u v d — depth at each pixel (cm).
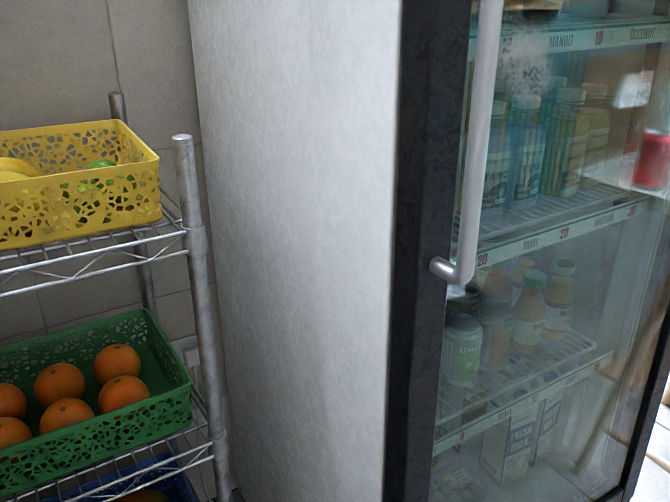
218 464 91.2
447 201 58.2
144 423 86.6
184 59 104.2
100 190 70.7
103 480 116.7
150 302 111.7
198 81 101.0
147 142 106.0
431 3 49.1
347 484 86.4
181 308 122.2
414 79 53.1
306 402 92.7
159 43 101.0
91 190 70.1
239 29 82.0
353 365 76.0
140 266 108.3
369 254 66.3
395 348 66.6
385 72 56.2
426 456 72.6
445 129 54.6
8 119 93.0
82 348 104.1
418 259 59.1
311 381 89.0
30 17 89.7
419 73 52.4
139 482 121.5
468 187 52.6
